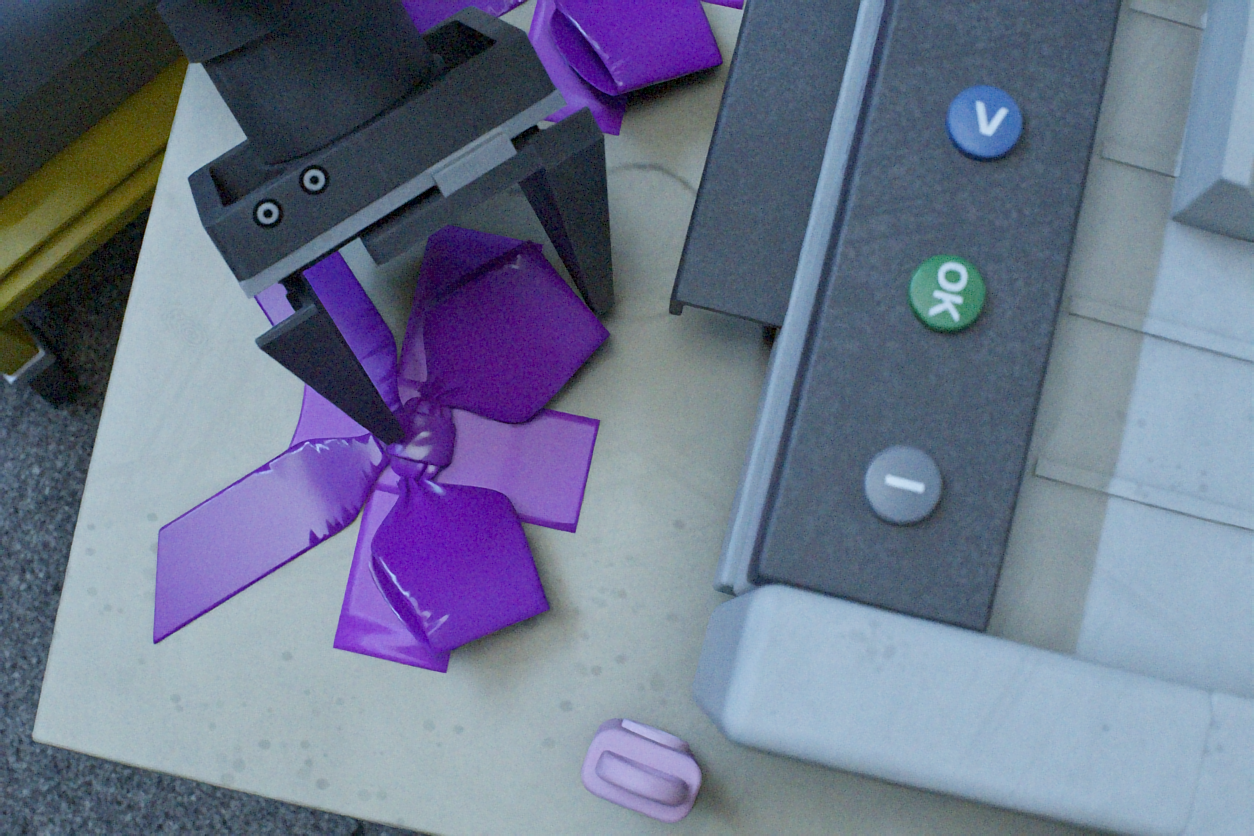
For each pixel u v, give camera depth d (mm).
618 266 585
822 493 376
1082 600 405
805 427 378
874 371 379
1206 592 405
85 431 1336
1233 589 405
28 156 1111
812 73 527
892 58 389
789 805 560
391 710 566
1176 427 410
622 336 582
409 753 564
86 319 1349
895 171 385
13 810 1296
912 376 379
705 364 580
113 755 564
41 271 1145
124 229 1358
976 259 383
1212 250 416
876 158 386
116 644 569
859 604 366
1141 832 355
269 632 569
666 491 575
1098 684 358
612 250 586
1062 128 386
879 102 388
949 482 376
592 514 574
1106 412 411
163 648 569
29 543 1325
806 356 384
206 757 564
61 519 1327
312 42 451
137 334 584
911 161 386
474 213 588
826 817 560
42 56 1045
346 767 563
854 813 560
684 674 566
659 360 581
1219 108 392
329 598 571
